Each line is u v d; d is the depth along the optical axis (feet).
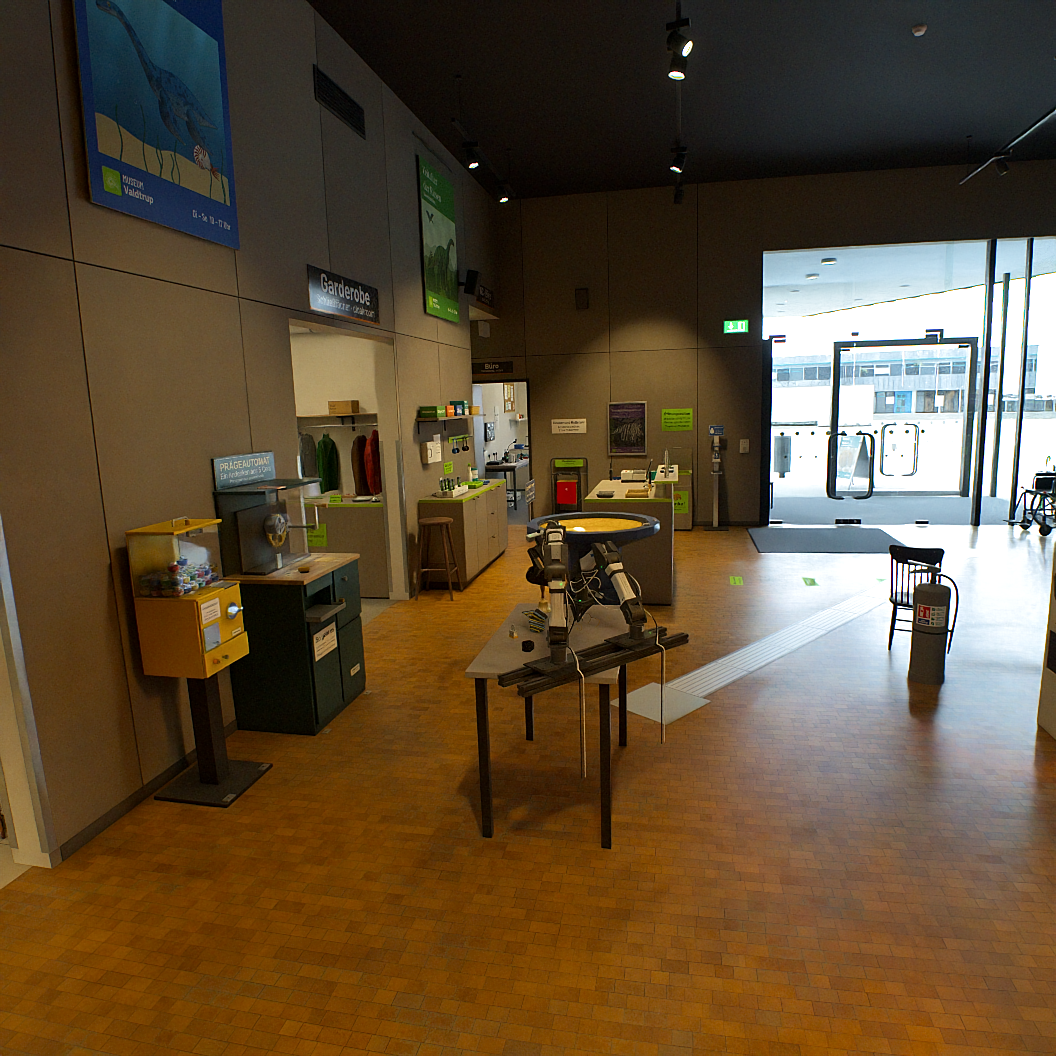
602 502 20.527
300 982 7.360
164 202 11.262
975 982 6.980
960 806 10.075
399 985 7.298
